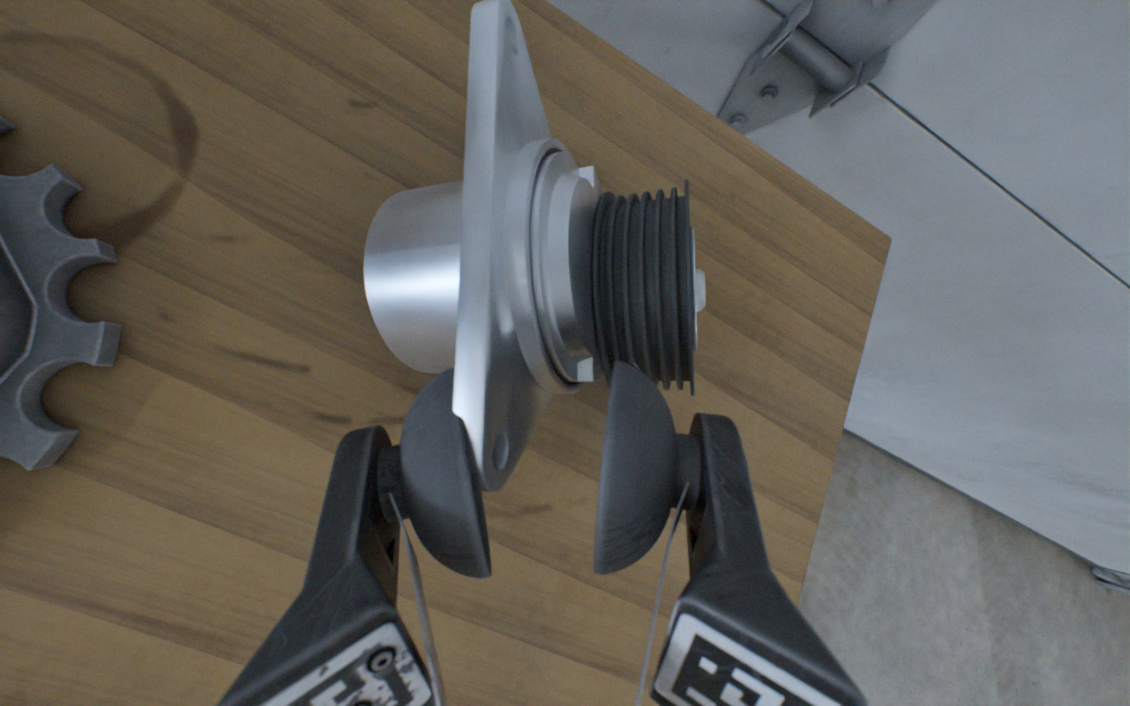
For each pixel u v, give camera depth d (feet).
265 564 0.373
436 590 0.409
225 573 0.364
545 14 0.516
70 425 0.346
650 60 1.061
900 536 3.371
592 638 0.446
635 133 0.533
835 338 0.587
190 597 0.355
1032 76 0.776
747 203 0.570
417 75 0.462
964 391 1.932
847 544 3.216
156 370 0.366
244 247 0.396
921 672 3.275
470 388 0.216
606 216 0.348
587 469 0.465
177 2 0.404
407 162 0.448
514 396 0.248
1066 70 0.749
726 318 0.540
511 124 0.255
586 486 0.463
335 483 0.213
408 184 0.446
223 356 0.382
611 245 0.317
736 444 0.225
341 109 0.435
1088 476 2.215
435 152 0.458
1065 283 1.165
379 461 0.243
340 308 0.413
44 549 0.333
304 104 0.425
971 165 0.978
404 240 0.286
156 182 0.382
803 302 0.578
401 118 0.451
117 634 0.340
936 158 0.992
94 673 0.333
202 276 0.384
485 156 0.231
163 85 0.393
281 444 0.386
